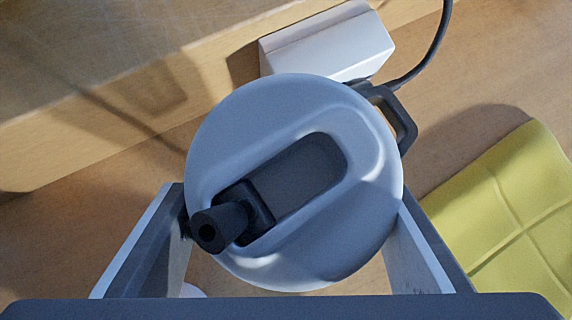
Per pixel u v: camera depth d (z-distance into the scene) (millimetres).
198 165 107
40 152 247
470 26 366
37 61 201
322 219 103
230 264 104
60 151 261
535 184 335
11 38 202
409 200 109
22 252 306
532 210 333
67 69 201
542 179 336
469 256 320
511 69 362
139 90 229
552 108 358
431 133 346
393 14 315
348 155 101
